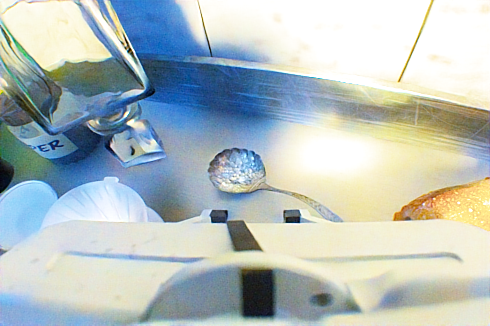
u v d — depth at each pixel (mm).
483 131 263
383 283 70
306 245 109
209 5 255
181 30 295
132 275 90
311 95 301
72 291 75
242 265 72
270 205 298
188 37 302
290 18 247
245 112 364
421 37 221
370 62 266
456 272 66
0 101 268
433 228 120
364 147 328
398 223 128
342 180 307
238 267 72
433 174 300
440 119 271
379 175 306
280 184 311
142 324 79
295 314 75
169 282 76
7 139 394
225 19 267
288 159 327
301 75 279
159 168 336
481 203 195
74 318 69
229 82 319
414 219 224
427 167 306
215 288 74
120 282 82
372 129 321
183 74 327
